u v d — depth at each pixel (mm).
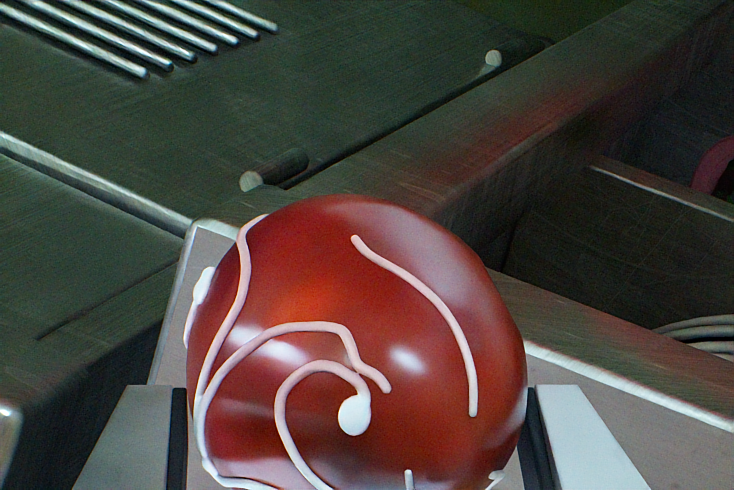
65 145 680
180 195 679
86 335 571
